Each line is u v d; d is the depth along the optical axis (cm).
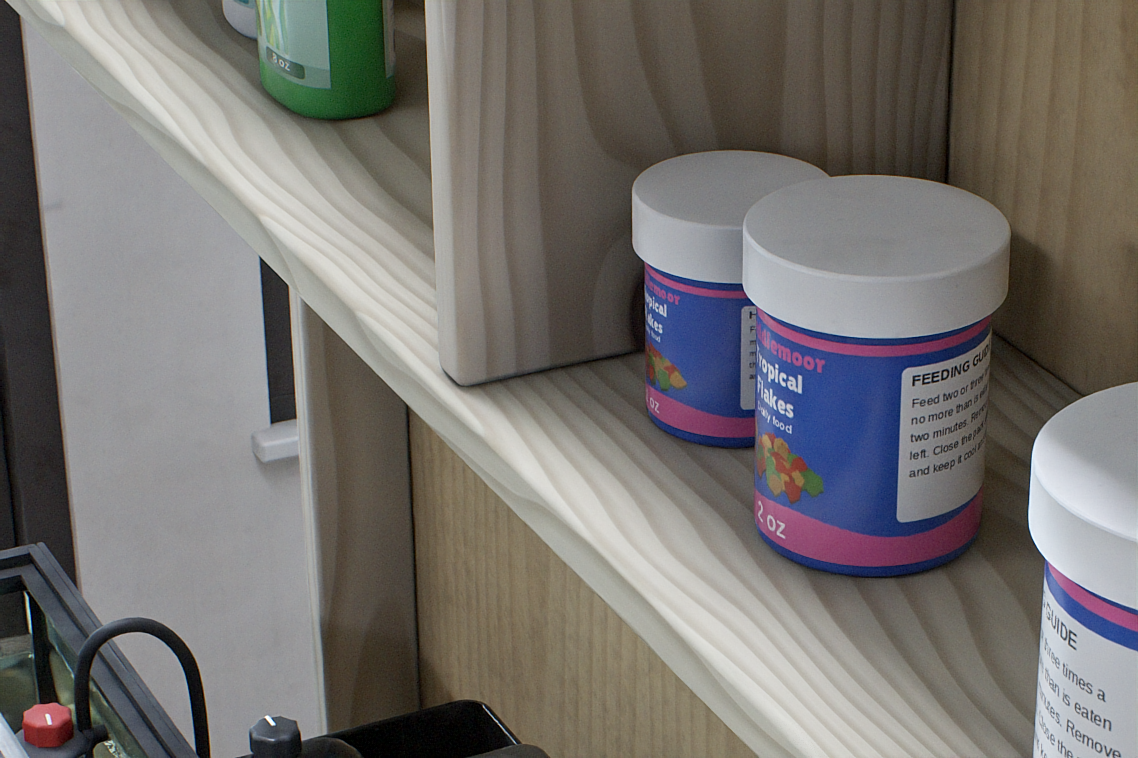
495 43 99.8
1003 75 105.7
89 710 145.3
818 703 88.8
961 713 88.5
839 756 86.5
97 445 314.6
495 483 102.4
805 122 106.5
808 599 93.7
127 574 322.5
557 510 98.4
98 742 146.0
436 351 107.4
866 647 91.4
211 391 317.9
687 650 92.2
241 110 125.5
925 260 90.6
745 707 89.6
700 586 94.2
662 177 100.7
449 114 100.3
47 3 135.7
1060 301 105.8
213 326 314.9
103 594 322.2
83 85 297.7
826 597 93.8
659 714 142.8
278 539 329.0
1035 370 107.1
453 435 104.7
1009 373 106.8
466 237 102.3
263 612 332.0
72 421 312.2
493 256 103.1
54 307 306.1
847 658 90.8
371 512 163.5
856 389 91.7
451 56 99.3
